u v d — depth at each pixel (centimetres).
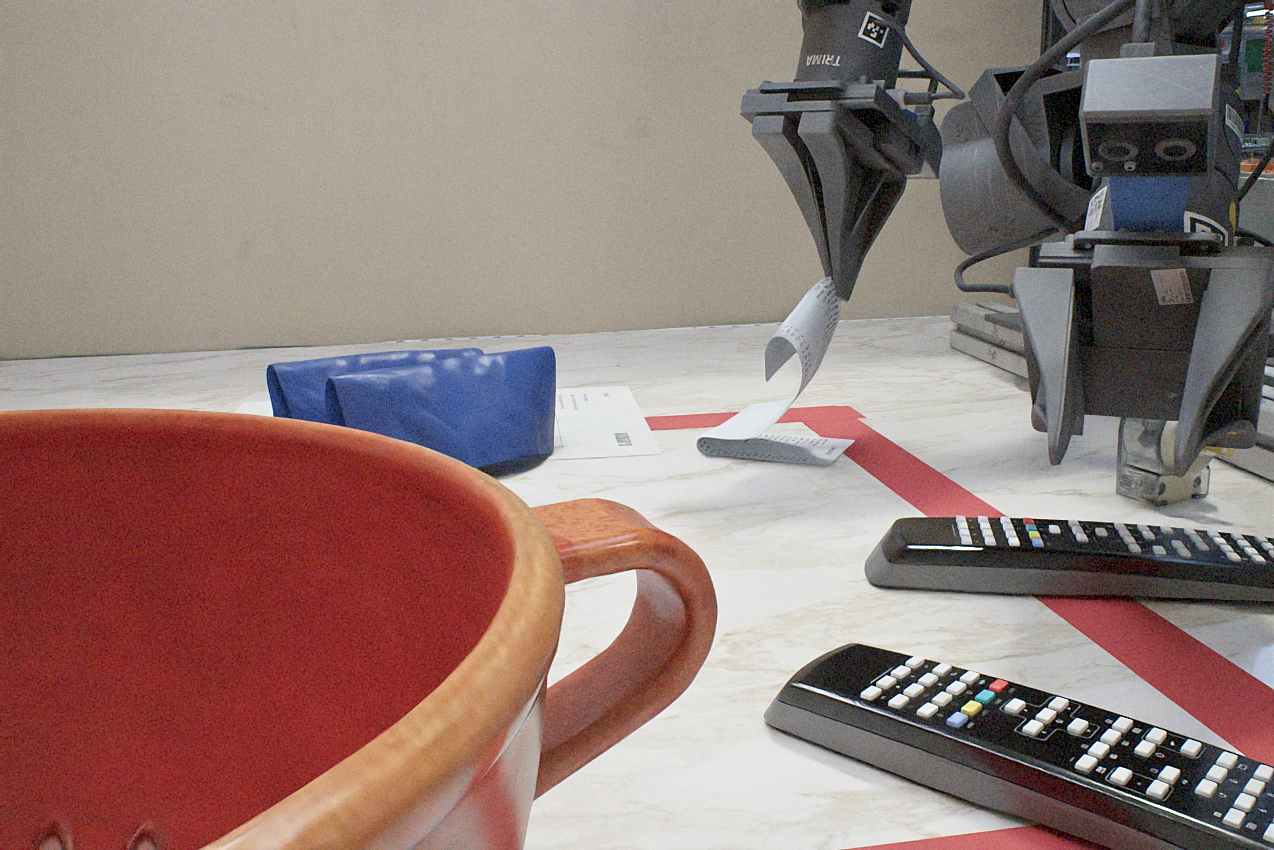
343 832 13.3
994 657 46.8
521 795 18.5
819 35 68.4
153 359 113.1
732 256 124.1
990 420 83.5
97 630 33.2
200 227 114.5
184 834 31.8
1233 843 31.6
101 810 32.4
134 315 115.4
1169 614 50.5
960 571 52.7
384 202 116.9
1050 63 46.9
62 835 32.2
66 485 33.0
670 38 117.7
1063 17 51.0
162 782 32.3
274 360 111.3
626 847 35.0
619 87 117.6
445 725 15.3
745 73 120.1
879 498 66.8
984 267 128.7
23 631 33.1
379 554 29.4
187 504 32.6
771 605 52.3
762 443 78.4
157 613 33.0
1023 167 53.2
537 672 17.7
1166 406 50.6
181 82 111.4
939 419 84.1
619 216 120.4
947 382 95.9
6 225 112.3
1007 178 54.3
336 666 30.5
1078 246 46.1
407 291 119.5
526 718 17.5
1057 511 64.0
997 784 35.7
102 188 112.7
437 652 27.3
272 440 31.2
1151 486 64.6
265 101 113.5
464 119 117.1
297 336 118.6
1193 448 41.3
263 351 116.0
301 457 30.8
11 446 32.7
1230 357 41.0
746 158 122.0
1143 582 51.3
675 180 121.0
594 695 28.6
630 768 39.3
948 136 56.7
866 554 58.2
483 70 116.2
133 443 32.6
